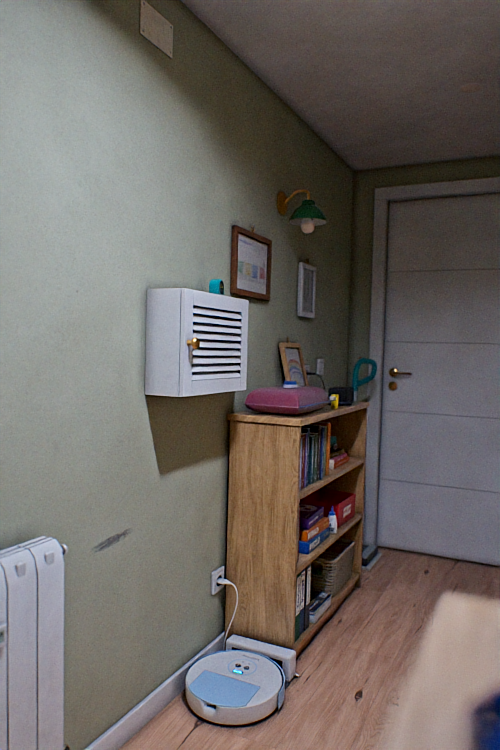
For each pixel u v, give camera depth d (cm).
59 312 142.2
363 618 256.8
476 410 325.4
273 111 245.2
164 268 180.4
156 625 184.9
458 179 323.8
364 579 301.4
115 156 157.7
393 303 344.0
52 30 135.7
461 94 242.1
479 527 326.4
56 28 136.8
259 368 244.0
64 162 141.3
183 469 195.2
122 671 170.3
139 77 165.2
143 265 171.0
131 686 174.5
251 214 231.3
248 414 219.0
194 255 195.4
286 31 197.9
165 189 179.0
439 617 42.7
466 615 43.1
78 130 144.9
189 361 170.5
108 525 162.0
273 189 248.6
